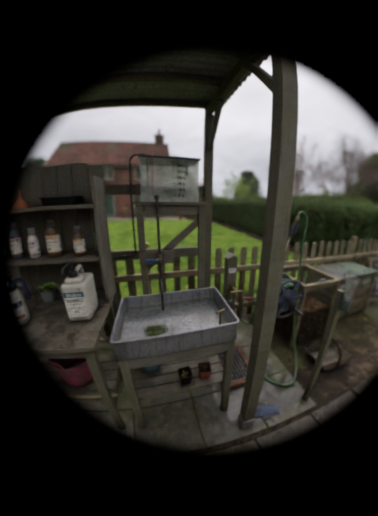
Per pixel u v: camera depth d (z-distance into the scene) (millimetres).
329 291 2119
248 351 1826
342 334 2034
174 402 1281
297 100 605
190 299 1369
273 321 855
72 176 1057
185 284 3297
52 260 971
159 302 1299
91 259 1040
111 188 1422
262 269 813
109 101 1276
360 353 1706
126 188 1458
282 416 1160
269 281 780
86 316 917
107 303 1122
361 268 2376
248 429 1081
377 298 2561
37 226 1058
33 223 1044
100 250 1055
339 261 2732
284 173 667
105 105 1276
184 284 3311
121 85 1117
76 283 874
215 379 1198
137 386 1107
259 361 908
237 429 1084
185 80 1086
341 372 1507
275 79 605
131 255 1581
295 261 2384
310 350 1746
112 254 1559
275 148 668
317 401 1253
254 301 2350
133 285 1855
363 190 17998
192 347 960
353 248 2770
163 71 1014
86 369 1014
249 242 6659
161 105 1418
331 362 1514
